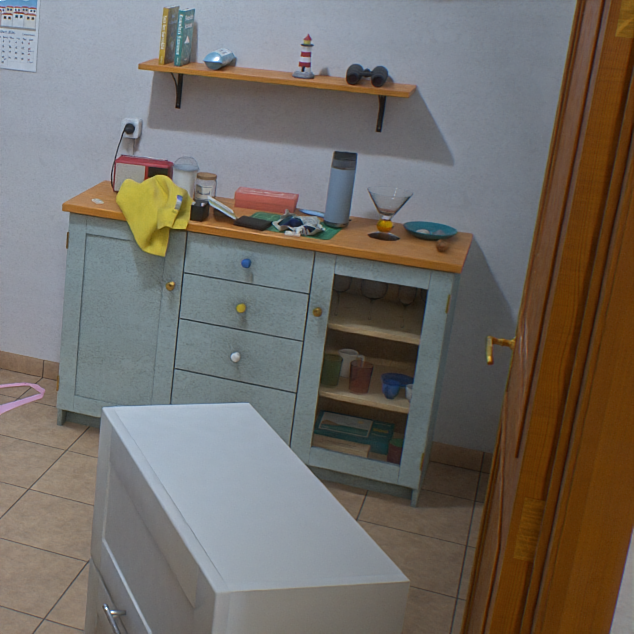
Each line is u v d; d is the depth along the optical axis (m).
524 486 1.723
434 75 3.994
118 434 2.611
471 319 4.139
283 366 4.015
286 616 2.069
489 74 3.924
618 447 1.490
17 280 4.826
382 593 2.090
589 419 1.500
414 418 3.877
